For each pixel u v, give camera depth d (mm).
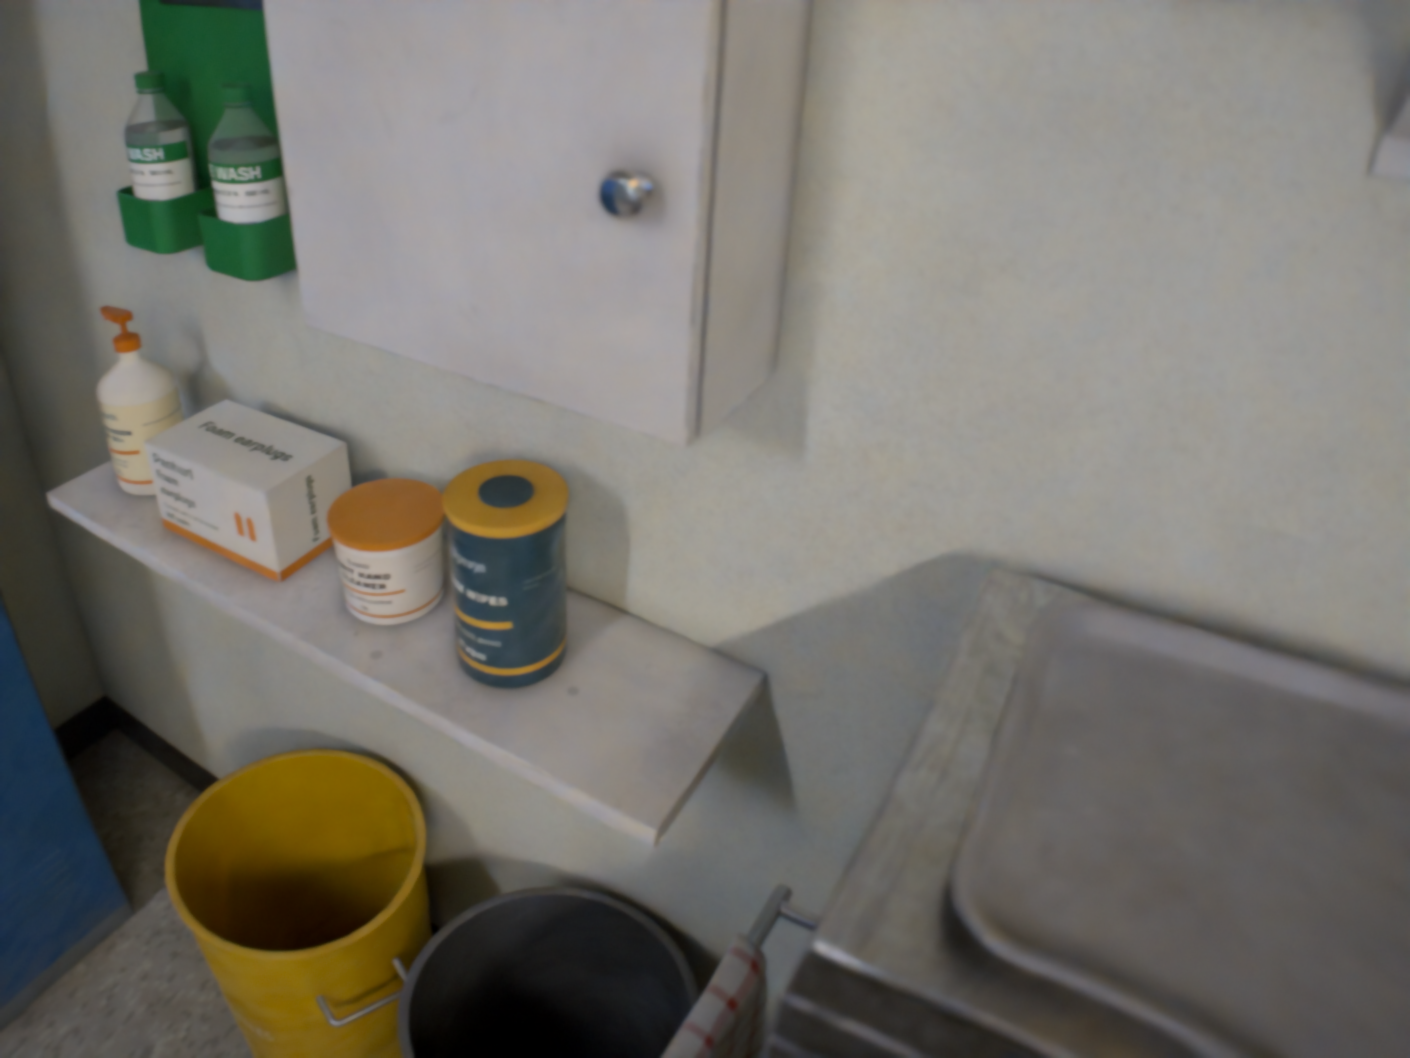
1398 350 573
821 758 972
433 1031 1174
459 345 797
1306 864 474
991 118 667
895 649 875
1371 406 593
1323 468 624
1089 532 737
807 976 438
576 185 675
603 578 1047
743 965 818
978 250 705
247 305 1211
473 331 782
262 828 1438
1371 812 503
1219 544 684
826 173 745
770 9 644
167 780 1948
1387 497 605
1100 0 602
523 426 1027
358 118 763
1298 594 661
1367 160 547
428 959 1136
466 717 907
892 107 700
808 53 719
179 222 1088
